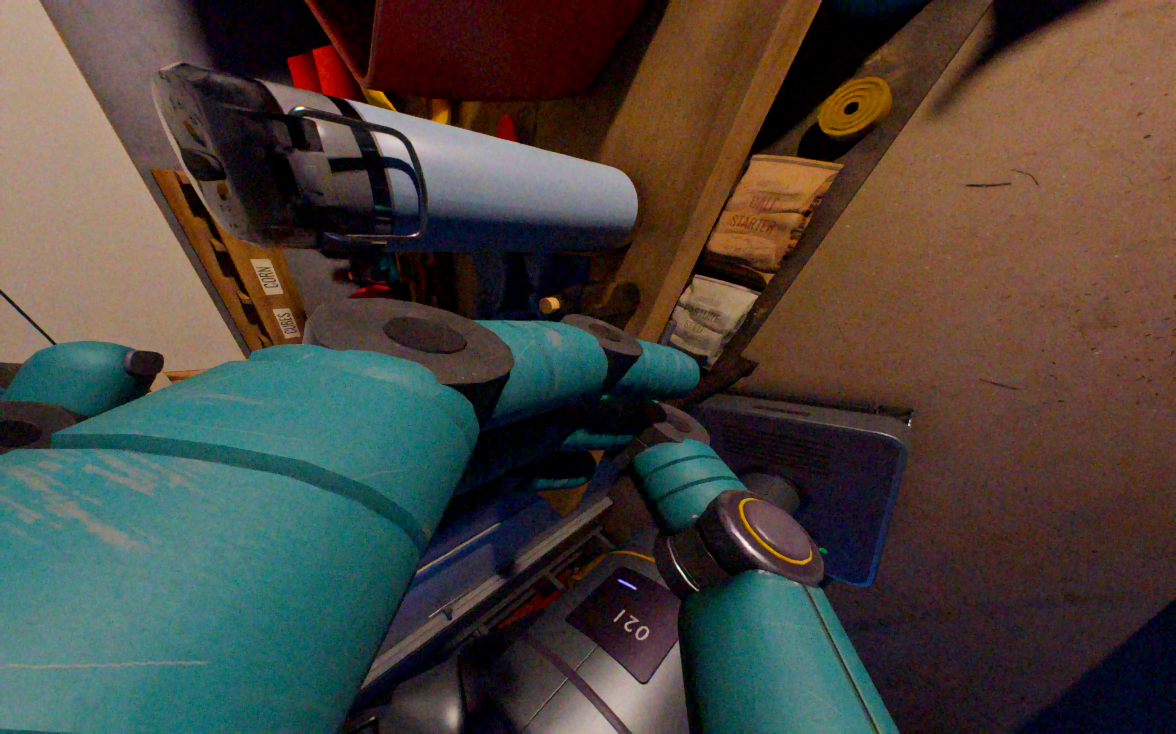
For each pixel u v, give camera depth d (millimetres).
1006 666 1039
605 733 395
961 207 741
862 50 605
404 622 1201
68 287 439
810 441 876
